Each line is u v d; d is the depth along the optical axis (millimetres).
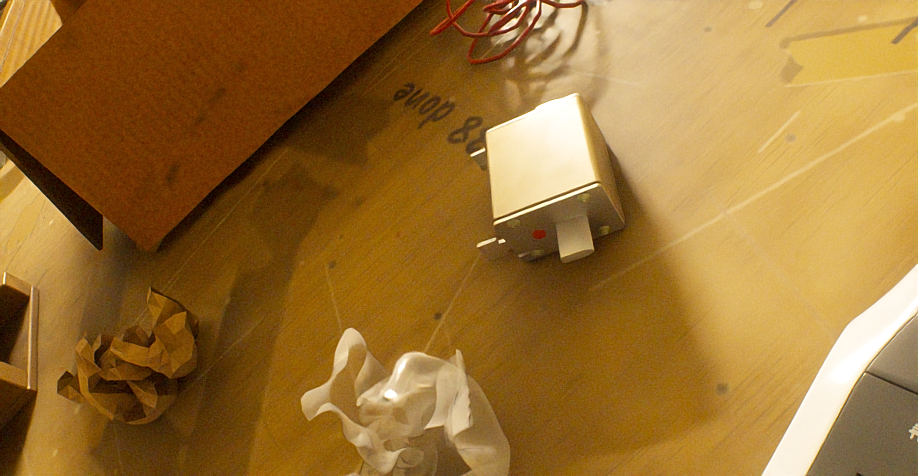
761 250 213
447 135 330
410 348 268
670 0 300
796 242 207
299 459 267
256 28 376
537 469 213
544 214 236
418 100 359
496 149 260
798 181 218
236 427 296
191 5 362
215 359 331
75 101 364
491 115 321
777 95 241
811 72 238
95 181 383
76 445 357
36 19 526
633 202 250
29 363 427
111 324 407
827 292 194
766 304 202
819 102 230
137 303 403
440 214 302
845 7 246
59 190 421
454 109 339
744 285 209
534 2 354
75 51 354
